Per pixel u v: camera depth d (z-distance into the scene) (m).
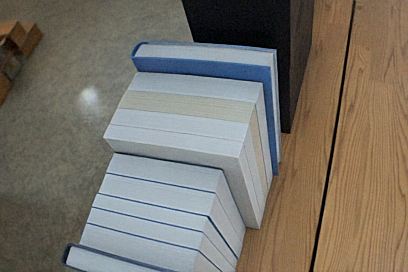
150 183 0.301
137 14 3.022
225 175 0.320
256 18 0.322
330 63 0.582
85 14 3.104
